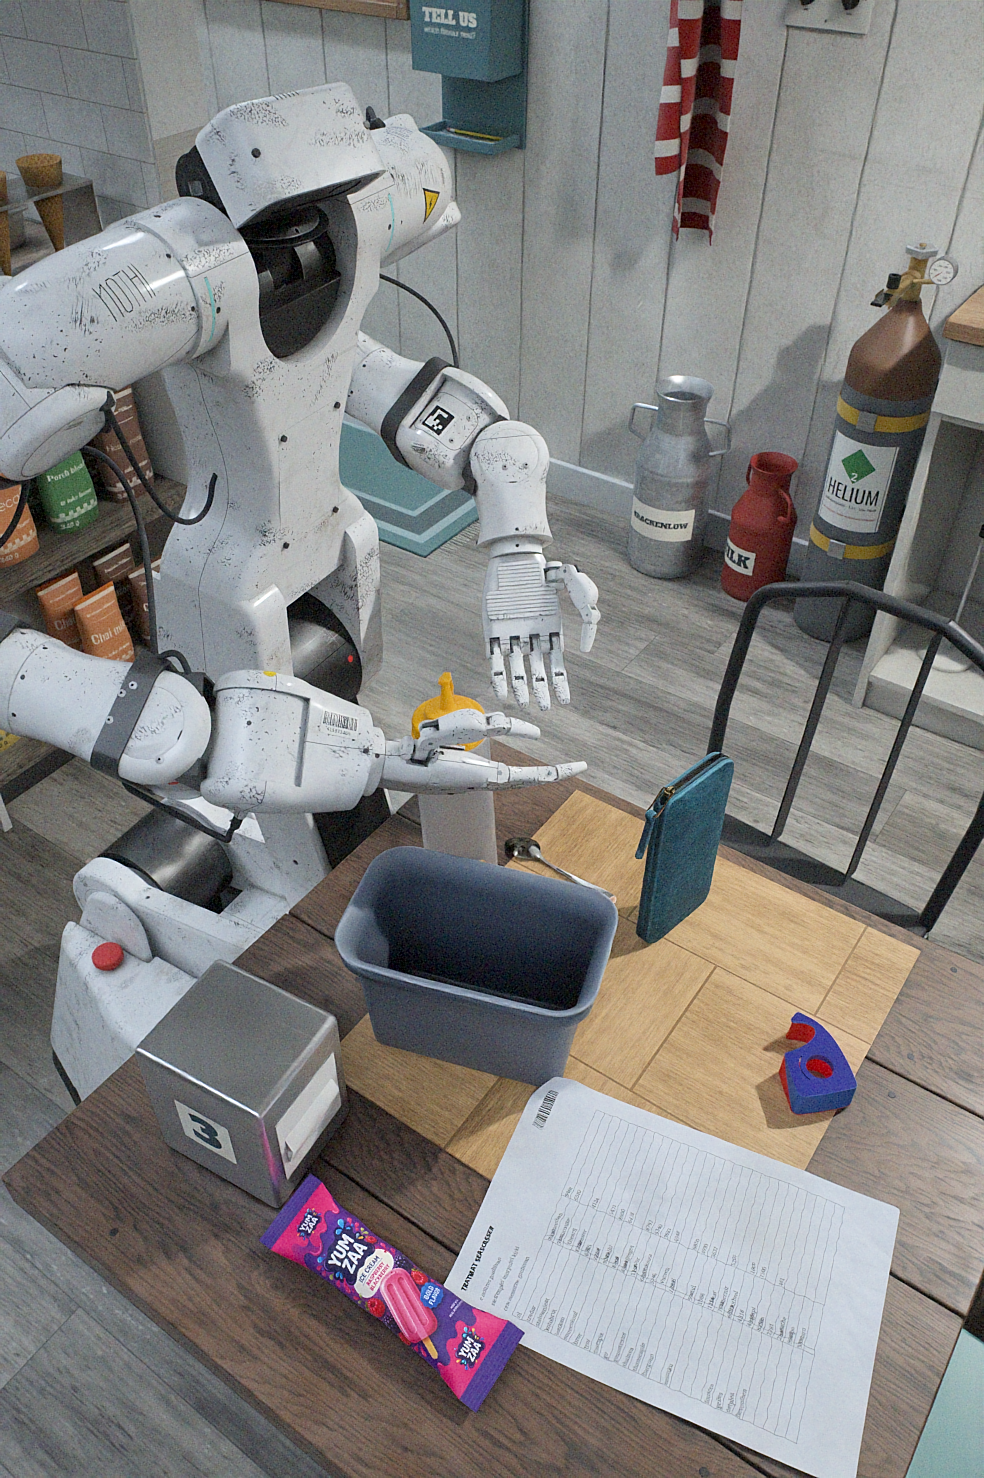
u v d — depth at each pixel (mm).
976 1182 909
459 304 3079
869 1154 926
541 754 2408
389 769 879
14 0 1894
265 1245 857
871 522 2481
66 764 2385
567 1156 921
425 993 892
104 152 1964
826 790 2327
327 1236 844
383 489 3231
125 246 777
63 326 742
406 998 931
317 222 894
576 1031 1010
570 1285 848
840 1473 755
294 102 807
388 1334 823
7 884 2139
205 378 913
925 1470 1019
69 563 2117
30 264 1991
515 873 962
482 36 2490
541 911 962
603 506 3143
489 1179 909
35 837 2229
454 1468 760
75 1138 937
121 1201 897
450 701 976
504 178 2797
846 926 1098
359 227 928
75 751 842
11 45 1955
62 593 2357
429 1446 769
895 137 2252
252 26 2982
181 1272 856
